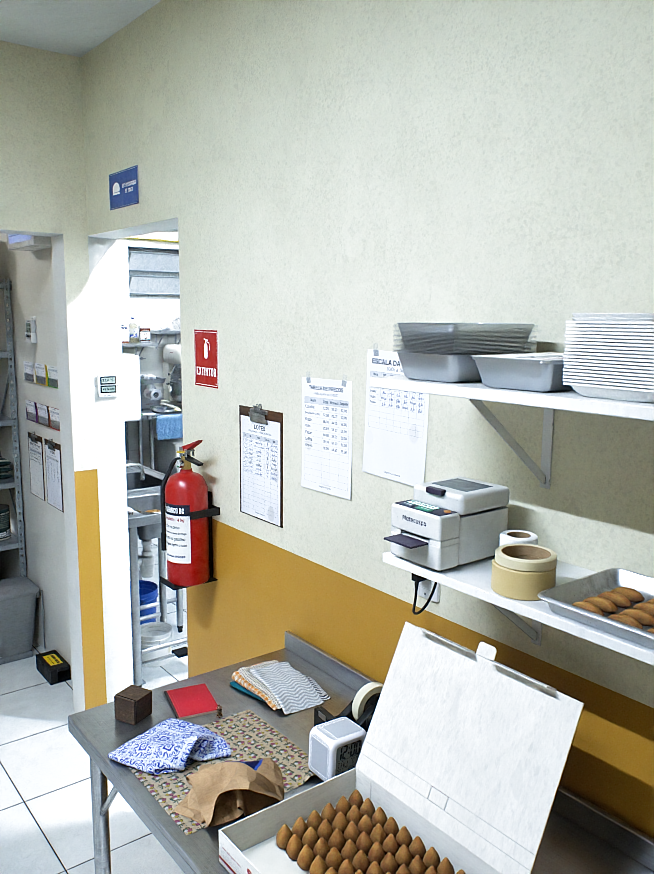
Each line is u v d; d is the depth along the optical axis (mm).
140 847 2627
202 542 2441
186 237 2465
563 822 1428
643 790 1343
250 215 2159
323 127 1868
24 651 4045
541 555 1292
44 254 3556
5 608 3929
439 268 1610
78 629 3362
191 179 2405
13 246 3557
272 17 1991
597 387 1044
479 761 1301
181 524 2403
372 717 1612
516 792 1235
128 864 2545
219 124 2244
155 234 7596
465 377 1282
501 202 1468
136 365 3488
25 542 4245
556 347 1400
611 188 1286
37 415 3850
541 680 1498
